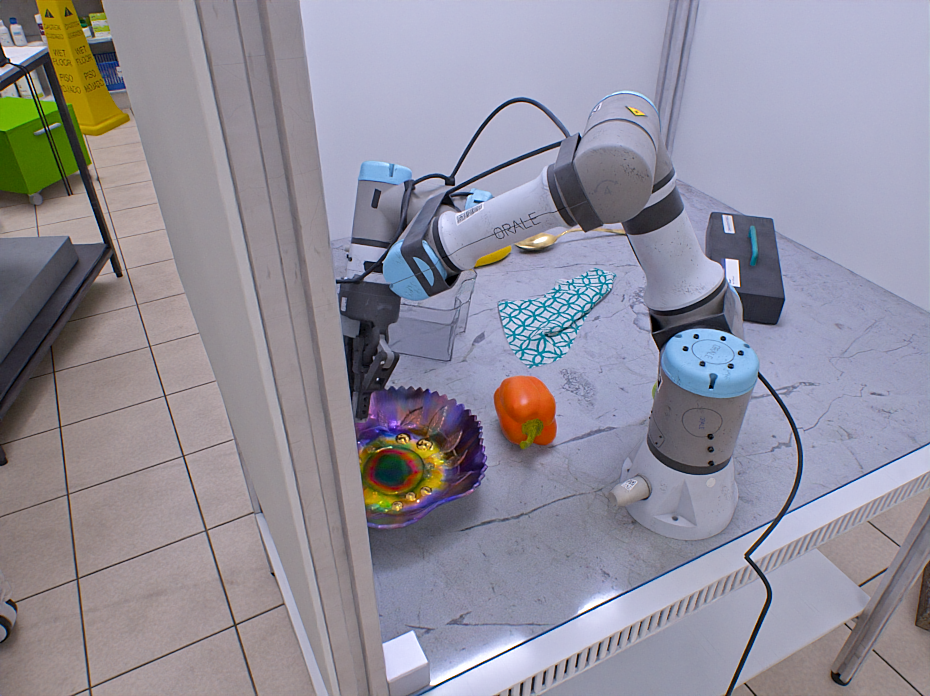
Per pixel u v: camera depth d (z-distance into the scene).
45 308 2.335
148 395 2.204
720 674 1.235
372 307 0.817
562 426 0.900
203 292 0.652
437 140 1.297
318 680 1.227
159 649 1.520
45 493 1.878
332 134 1.200
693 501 0.733
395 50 1.172
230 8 0.269
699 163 1.466
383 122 1.230
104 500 1.859
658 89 1.458
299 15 0.282
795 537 0.762
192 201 0.467
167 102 0.430
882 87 1.080
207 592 1.633
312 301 0.356
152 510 1.831
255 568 1.686
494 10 1.214
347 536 0.466
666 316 0.766
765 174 1.322
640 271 1.216
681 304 0.747
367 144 1.239
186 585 1.649
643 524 0.770
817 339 1.053
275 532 0.666
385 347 0.819
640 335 1.062
